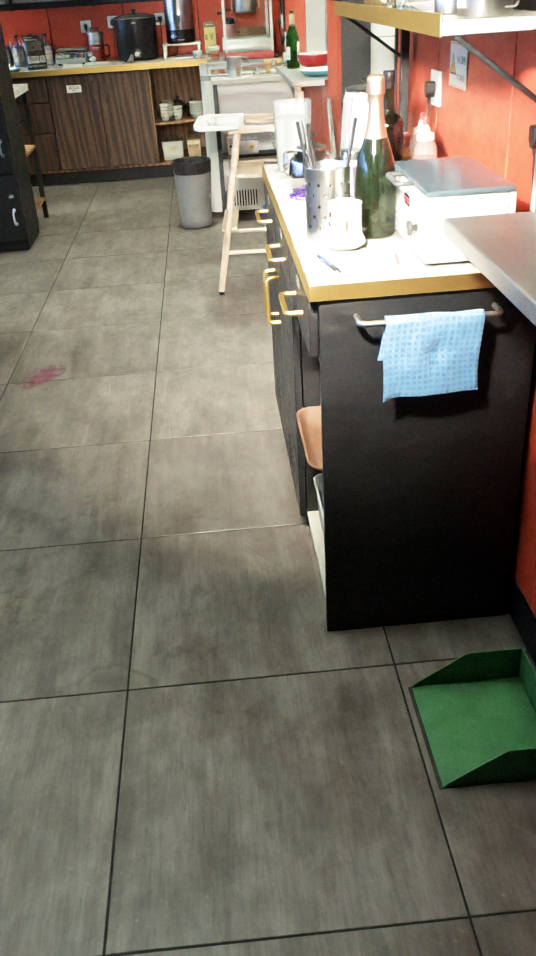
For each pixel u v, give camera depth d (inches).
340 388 67.08
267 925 55.20
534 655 74.14
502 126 71.09
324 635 79.12
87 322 157.58
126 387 130.90
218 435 115.27
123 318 158.37
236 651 77.92
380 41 96.97
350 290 62.68
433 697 71.38
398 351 63.30
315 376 83.19
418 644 77.34
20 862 60.24
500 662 71.96
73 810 63.81
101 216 230.72
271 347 141.72
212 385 129.71
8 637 81.45
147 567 89.99
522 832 60.02
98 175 271.90
